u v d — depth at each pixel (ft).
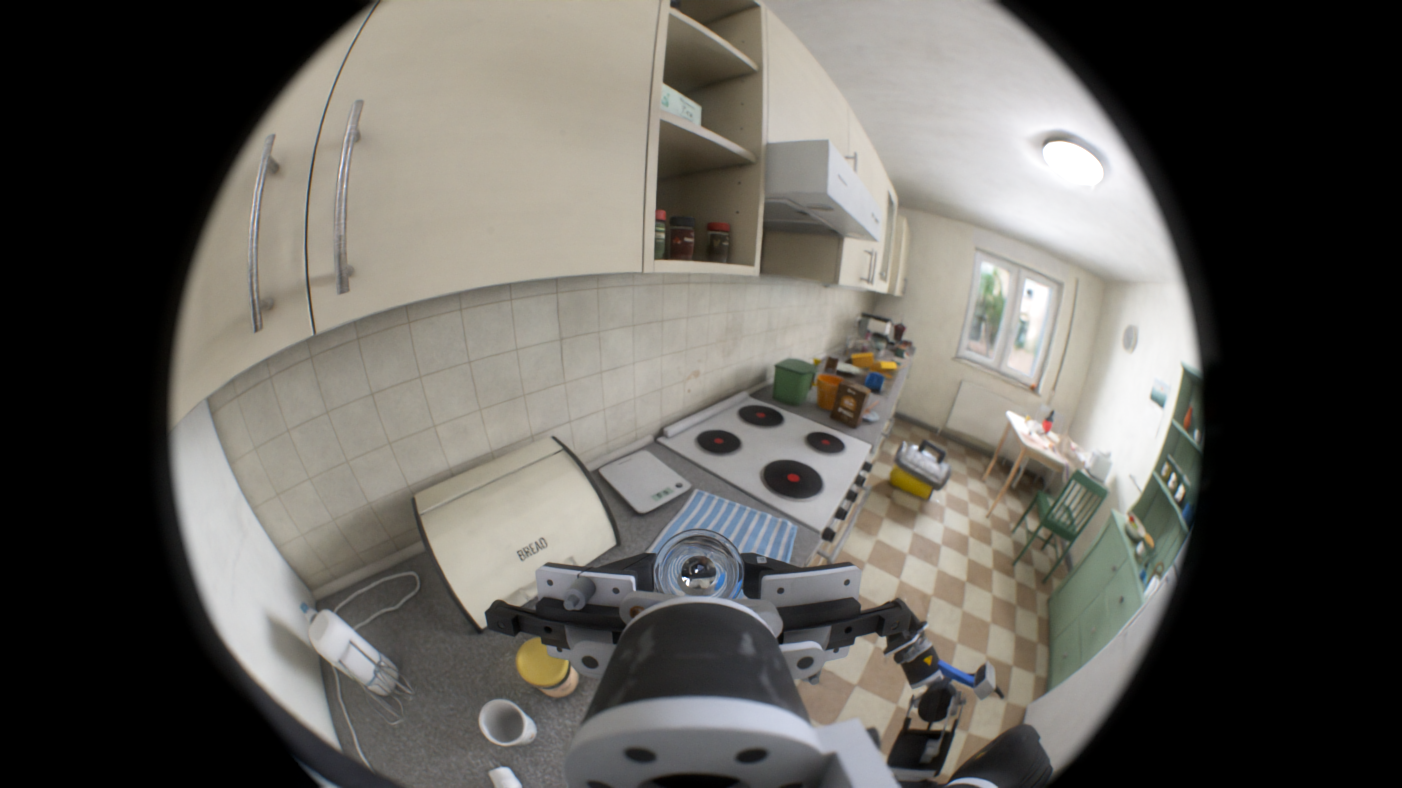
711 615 0.246
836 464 3.068
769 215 2.315
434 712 0.770
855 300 7.828
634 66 0.741
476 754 0.659
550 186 0.824
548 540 1.690
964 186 4.225
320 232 0.330
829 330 6.721
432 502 1.484
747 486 2.744
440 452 1.744
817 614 0.321
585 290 2.198
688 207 2.010
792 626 0.321
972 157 2.845
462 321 1.606
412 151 0.438
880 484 7.312
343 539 1.198
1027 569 3.892
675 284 2.846
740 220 1.786
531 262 0.904
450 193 0.601
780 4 1.125
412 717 0.672
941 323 8.675
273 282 0.248
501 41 0.371
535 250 0.896
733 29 1.051
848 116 2.163
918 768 0.475
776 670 0.183
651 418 3.279
